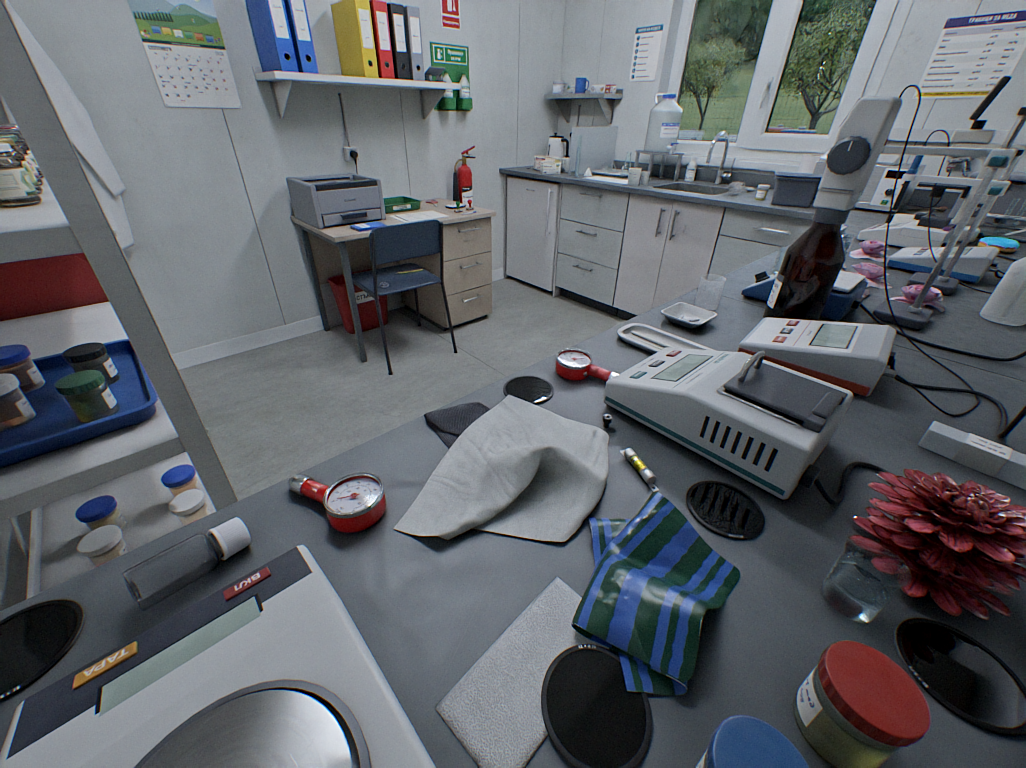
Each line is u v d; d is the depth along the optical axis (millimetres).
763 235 2192
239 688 274
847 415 643
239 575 409
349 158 2551
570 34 3230
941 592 398
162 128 2010
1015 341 864
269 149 2315
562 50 3325
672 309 941
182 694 272
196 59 1993
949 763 300
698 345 798
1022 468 515
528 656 350
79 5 1721
